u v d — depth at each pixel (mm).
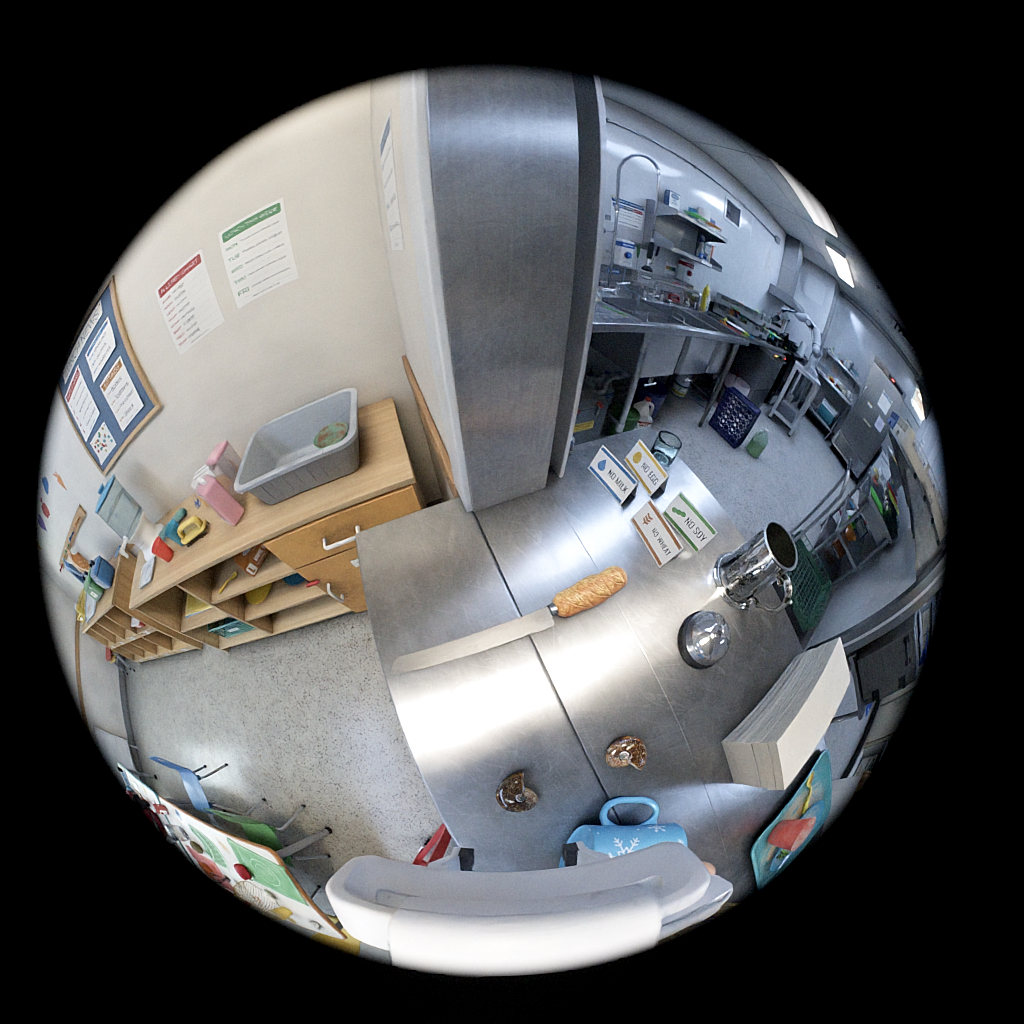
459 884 58
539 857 167
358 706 1010
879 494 529
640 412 1757
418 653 327
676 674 294
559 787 230
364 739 924
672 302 1494
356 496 676
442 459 538
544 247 167
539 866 157
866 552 687
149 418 414
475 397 283
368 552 413
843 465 1879
